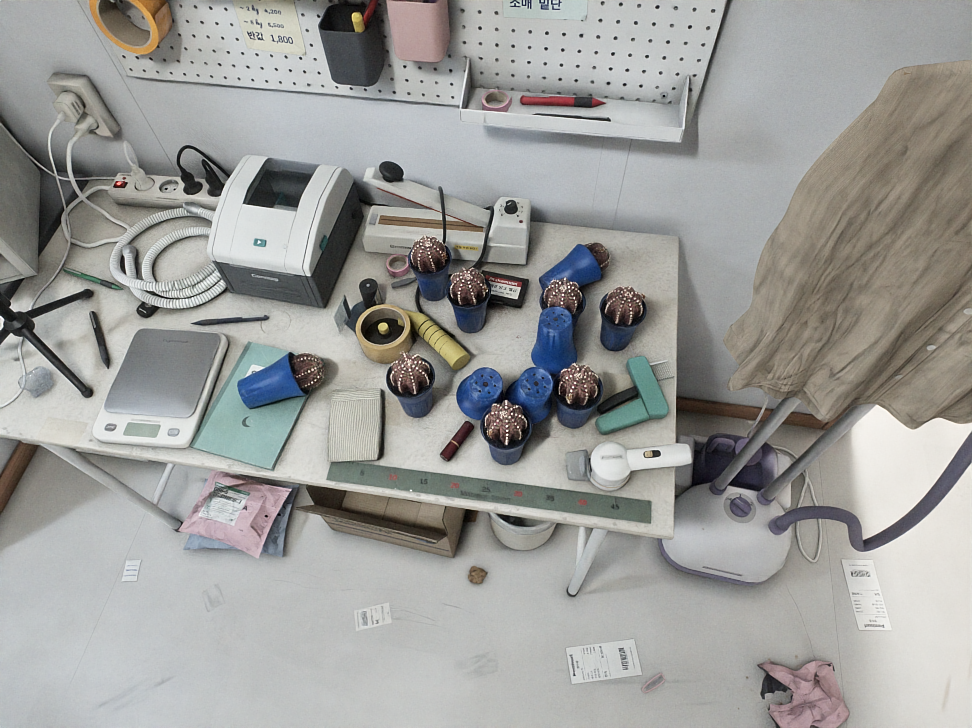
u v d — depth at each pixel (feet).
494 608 5.293
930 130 1.864
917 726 4.794
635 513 3.205
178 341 3.692
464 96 3.263
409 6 2.841
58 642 5.243
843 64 3.052
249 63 3.518
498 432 3.034
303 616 5.298
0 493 5.774
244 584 5.441
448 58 3.294
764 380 3.190
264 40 3.377
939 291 2.394
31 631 5.291
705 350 5.284
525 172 3.953
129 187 4.278
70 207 4.352
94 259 4.138
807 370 3.061
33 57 3.809
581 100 3.275
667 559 5.340
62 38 3.658
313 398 3.581
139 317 3.895
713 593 5.311
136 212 4.341
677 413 6.154
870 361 2.773
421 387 3.258
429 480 3.320
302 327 3.828
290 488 5.790
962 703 4.863
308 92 3.702
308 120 3.880
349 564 5.504
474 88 3.410
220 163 4.324
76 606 5.384
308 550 5.574
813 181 2.112
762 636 5.135
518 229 3.738
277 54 3.440
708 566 5.069
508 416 3.012
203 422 3.478
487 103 3.271
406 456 3.391
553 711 4.903
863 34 2.919
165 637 5.242
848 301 2.578
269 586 5.428
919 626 5.144
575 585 4.961
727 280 4.502
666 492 3.256
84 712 4.979
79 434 3.504
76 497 5.873
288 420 3.472
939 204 2.063
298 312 3.884
